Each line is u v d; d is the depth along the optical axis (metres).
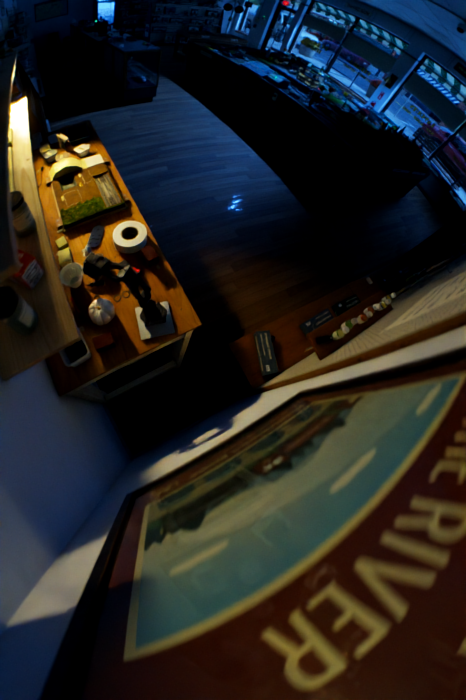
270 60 2.573
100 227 1.048
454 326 0.388
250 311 2.143
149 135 2.456
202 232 2.230
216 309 2.076
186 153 2.482
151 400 1.797
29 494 0.381
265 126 2.769
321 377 0.852
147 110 2.612
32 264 0.497
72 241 1.006
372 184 2.599
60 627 0.133
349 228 2.774
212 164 2.515
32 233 0.575
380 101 3.536
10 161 0.576
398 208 3.351
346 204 2.912
